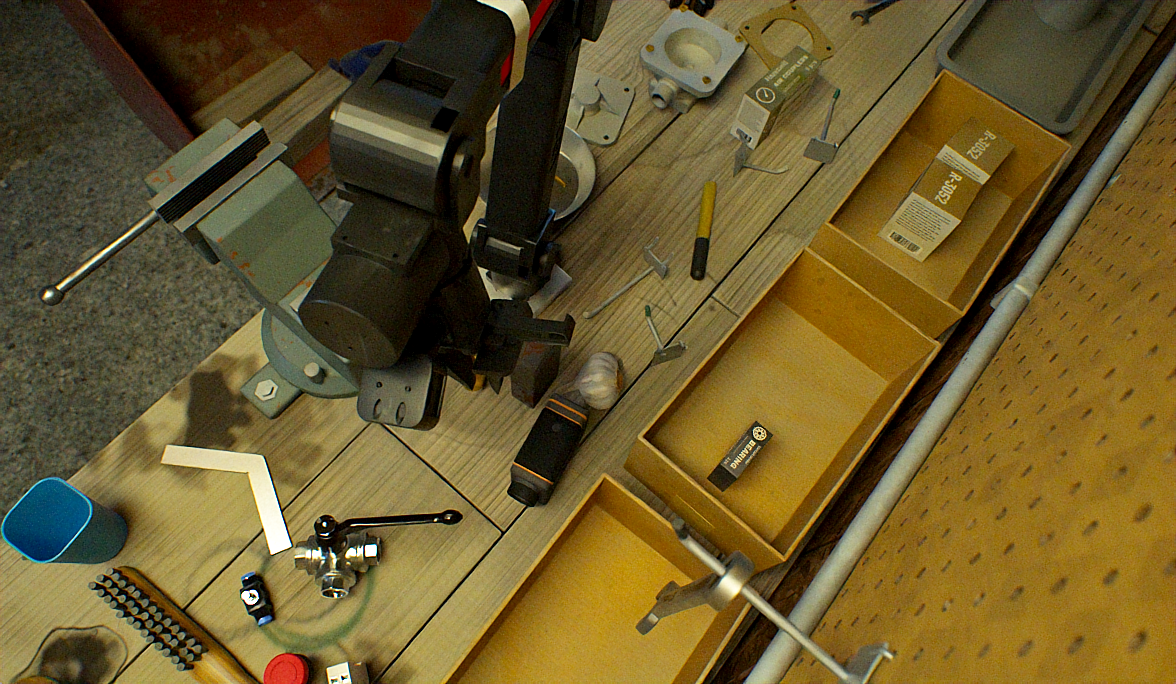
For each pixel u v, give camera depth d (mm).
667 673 756
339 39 2006
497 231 750
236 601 759
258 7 1928
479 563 791
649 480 803
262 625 752
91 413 1604
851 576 497
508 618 766
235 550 778
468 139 418
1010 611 284
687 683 683
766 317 915
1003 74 1088
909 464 598
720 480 808
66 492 723
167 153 1859
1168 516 239
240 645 744
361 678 707
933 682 298
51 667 726
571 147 965
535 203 721
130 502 789
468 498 814
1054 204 957
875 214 982
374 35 2019
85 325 1677
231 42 1908
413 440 833
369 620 760
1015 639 267
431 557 787
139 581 740
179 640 707
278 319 838
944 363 868
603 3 597
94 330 1674
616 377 828
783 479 840
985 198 1003
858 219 977
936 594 355
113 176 1825
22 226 1758
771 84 961
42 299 782
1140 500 259
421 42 438
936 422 613
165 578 763
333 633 754
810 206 985
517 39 464
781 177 1000
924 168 1015
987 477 403
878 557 474
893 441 818
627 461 809
